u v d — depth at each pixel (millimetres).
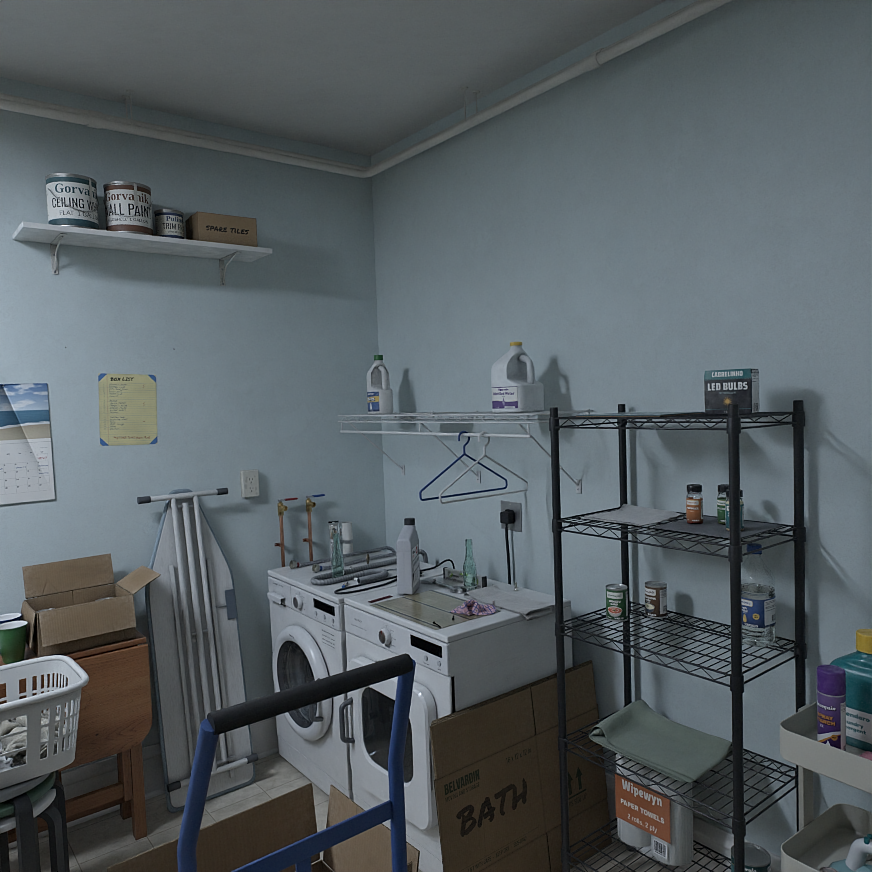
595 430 2514
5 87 2548
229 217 2864
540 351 2696
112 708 2496
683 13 2010
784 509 2007
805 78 1891
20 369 2595
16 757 2010
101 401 2765
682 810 2132
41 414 2636
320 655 2736
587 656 2608
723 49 2062
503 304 2837
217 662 2924
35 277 2619
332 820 1457
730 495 1723
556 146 2573
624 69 2328
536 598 2508
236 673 2971
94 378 2749
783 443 1997
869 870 1608
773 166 1971
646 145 2282
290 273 3246
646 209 2296
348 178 3422
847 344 1851
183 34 2295
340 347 3415
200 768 909
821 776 1972
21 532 2608
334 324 3392
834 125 1843
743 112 2028
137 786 2599
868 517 1837
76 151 2693
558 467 2168
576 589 2630
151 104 2813
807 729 1775
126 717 2526
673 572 2302
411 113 2993
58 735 2039
